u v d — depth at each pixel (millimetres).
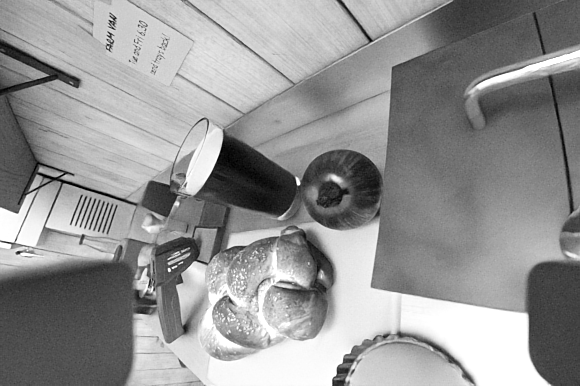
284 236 256
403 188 141
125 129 483
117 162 682
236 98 355
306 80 294
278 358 270
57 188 979
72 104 412
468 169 117
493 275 96
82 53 291
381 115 283
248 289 252
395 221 138
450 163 125
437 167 130
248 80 316
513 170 102
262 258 254
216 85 332
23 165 661
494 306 92
